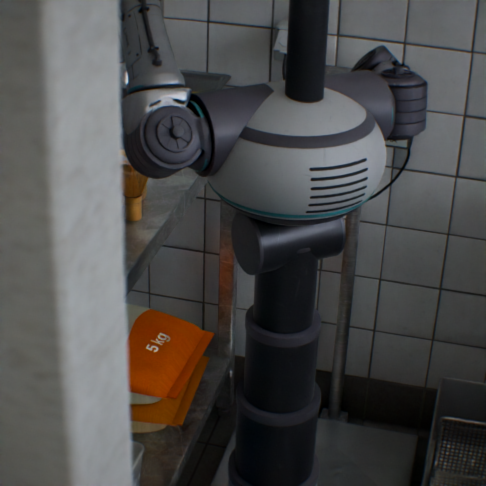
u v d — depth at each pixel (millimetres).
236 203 1305
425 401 2601
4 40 193
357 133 1279
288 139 1248
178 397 2372
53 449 242
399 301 2482
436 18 2131
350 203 1293
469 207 2317
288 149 1246
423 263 2416
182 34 2303
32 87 196
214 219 2511
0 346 230
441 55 2167
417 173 2313
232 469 1616
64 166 208
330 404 2594
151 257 1696
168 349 2341
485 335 2463
